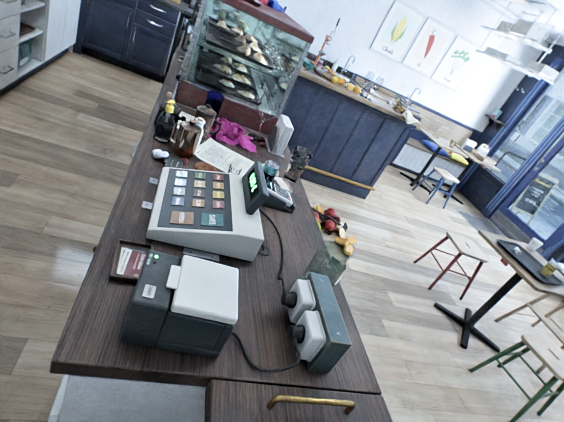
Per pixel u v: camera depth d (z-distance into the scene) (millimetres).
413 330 2638
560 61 5404
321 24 4996
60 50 3707
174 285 681
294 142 3737
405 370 2271
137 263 853
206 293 698
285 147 1774
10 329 1493
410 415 2002
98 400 699
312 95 3485
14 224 1922
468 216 5520
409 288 3091
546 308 3965
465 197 6384
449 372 2430
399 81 5633
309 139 3749
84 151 2717
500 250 2532
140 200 1057
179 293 670
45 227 1992
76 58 4091
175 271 710
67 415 713
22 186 2166
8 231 1871
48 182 2287
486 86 5900
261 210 1280
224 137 1655
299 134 3693
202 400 755
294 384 776
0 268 1689
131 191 1074
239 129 1754
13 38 2659
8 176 2184
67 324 674
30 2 2968
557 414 2552
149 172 1194
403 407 2027
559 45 5471
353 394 818
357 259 3117
